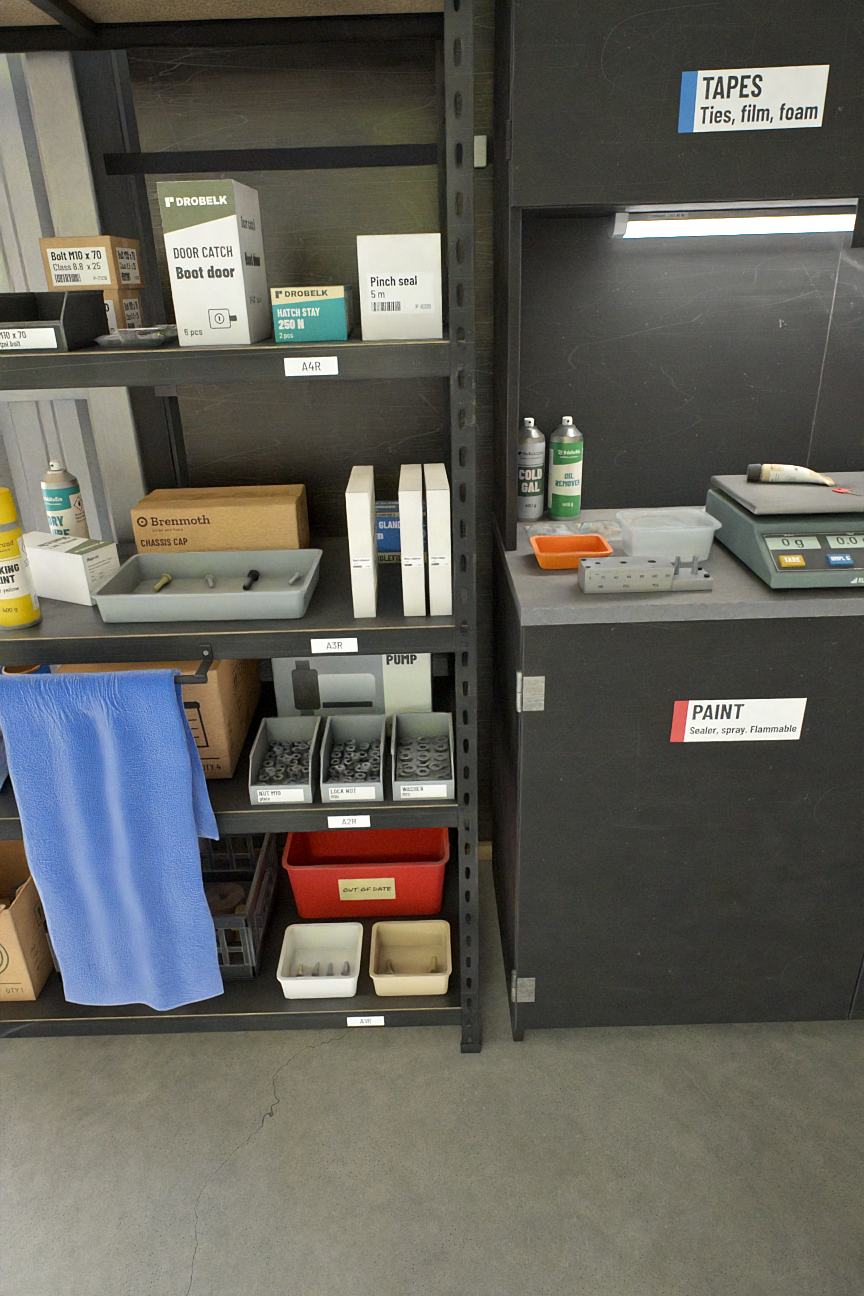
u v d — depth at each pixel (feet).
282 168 4.983
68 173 4.748
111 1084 5.167
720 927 4.891
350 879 5.729
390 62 4.777
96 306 3.930
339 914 5.891
